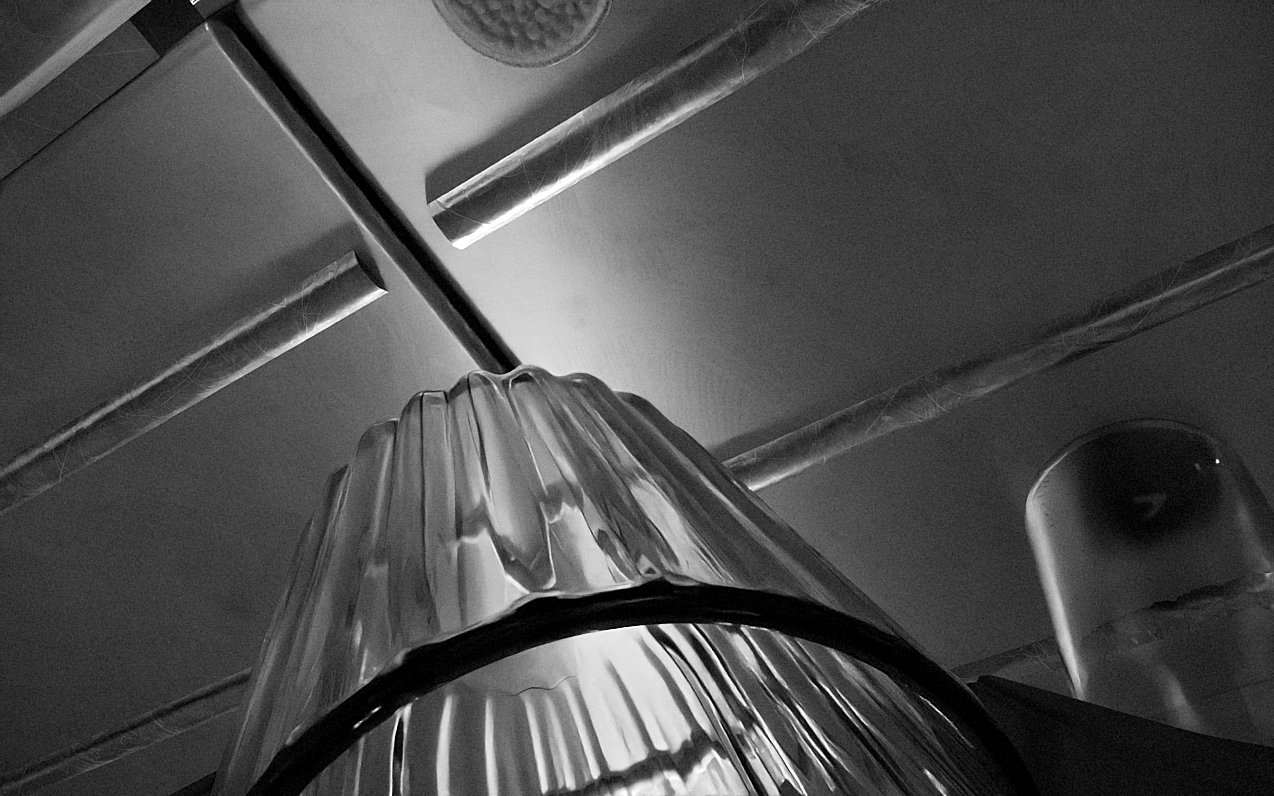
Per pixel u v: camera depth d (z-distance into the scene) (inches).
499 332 11.47
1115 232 10.13
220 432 12.63
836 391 11.43
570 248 10.83
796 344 11.17
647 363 11.49
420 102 10.15
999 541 12.31
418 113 10.21
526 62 9.19
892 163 9.99
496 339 11.55
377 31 9.82
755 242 10.58
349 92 10.17
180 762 16.30
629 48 9.66
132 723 15.82
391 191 10.69
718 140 10.05
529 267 11.00
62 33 8.01
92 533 13.79
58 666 15.34
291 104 10.43
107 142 10.72
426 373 11.86
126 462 13.05
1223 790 2.45
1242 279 10.15
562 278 11.03
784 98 9.76
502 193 10.45
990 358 10.93
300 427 12.47
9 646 15.21
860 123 9.82
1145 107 9.47
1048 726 3.21
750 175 10.20
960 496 12.02
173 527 13.58
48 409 12.72
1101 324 10.56
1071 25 9.16
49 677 15.50
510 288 11.15
